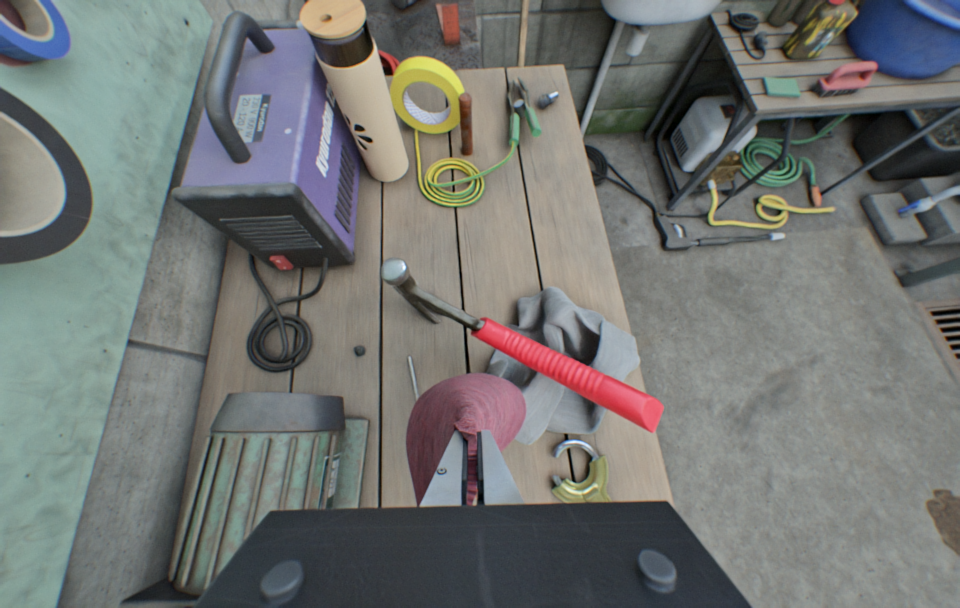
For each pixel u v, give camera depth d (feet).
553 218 1.798
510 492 0.356
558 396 1.320
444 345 1.559
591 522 0.221
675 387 4.196
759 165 5.260
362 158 1.922
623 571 0.187
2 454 0.783
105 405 1.007
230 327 1.577
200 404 1.459
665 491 1.363
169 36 1.357
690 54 4.439
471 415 0.500
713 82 4.207
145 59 1.240
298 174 1.163
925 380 4.255
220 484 0.951
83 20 1.040
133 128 1.171
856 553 3.620
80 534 1.014
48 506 0.856
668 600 0.171
